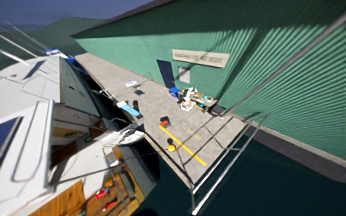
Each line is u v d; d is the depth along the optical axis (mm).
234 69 1969
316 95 1445
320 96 1425
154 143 2907
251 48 1516
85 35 8593
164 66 3685
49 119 1711
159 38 2704
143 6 1981
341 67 1110
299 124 1992
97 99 5450
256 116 2606
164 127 3173
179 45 2424
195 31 1878
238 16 1325
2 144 1346
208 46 1943
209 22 1612
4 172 1087
